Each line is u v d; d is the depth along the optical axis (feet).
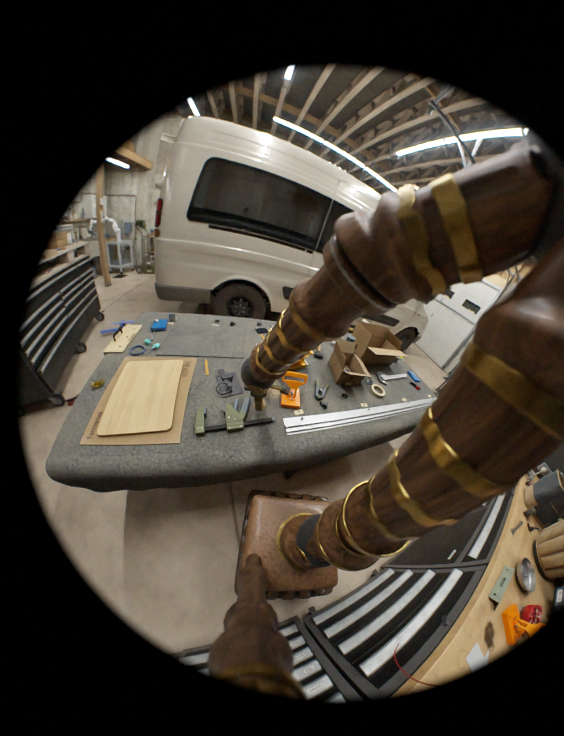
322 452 2.456
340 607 1.800
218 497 3.094
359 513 0.582
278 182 4.178
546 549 1.156
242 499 3.301
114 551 1.260
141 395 1.629
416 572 2.106
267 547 1.492
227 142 2.562
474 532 2.301
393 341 5.130
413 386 4.932
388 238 0.288
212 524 2.637
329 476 4.604
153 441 1.411
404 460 0.440
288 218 8.996
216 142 2.419
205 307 6.574
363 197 5.543
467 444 0.272
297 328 0.666
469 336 14.096
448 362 16.106
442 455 0.311
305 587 1.293
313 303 0.553
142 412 1.509
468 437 0.271
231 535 2.649
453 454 0.291
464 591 1.117
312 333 0.625
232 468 1.751
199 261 4.931
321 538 0.767
